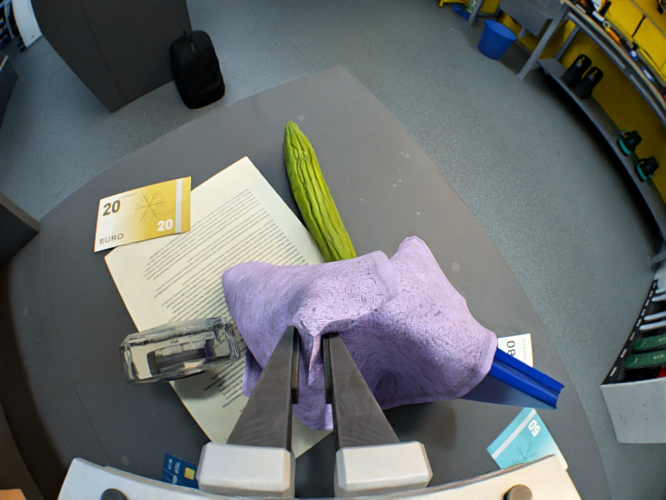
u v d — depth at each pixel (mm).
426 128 1538
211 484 51
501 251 1346
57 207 310
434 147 1499
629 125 1556
